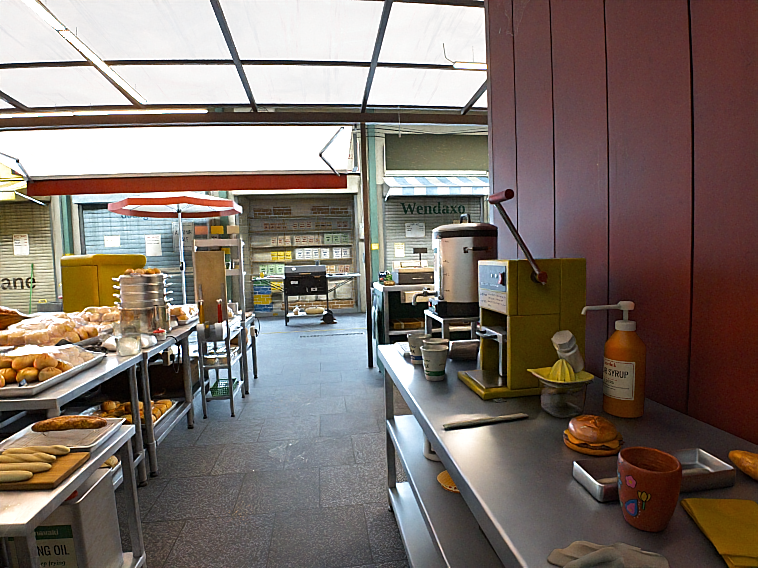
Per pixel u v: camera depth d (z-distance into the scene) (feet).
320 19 9.097
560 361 3.245
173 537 5.590
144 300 8.441
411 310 13.955
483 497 2.157
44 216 26.001
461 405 3.531
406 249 29.387
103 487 4.240
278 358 16.188
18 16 8.122
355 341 19.097
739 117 2.633
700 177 2.971
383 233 28.987
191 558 5.172
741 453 2.209
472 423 3.089
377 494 6.605
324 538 5.555
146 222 26.917
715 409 2.917
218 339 9.508
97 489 4.122
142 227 26.903
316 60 10.852
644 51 3.412
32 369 5.213
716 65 2.765
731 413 2.789
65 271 16.672
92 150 14.786
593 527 1.862
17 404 4.509
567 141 4.632
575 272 3.661
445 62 11.204
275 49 10.222
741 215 2.670
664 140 3.280
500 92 6.259
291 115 13.465
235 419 9.967
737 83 2.624
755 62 2.488
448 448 2.742
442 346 4.410
